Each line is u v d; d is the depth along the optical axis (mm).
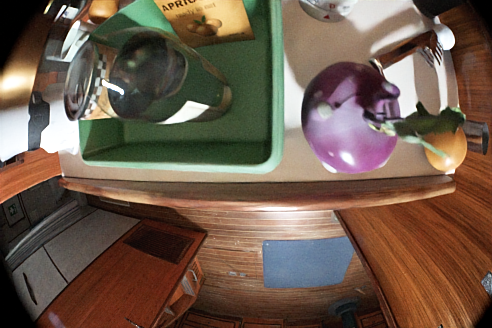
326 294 1431
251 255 1348
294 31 144
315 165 182
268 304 1566
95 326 255
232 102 171
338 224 1174
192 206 170
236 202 161
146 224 1278
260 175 193
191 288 1208
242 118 174
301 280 1380
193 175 203
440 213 180
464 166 124
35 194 784
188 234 1258
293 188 172
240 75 162
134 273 740
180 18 96
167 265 893
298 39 146
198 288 1335
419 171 163
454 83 110
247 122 175
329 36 140
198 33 123
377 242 415
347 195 149
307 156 180
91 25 103
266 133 174
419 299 156
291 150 181
